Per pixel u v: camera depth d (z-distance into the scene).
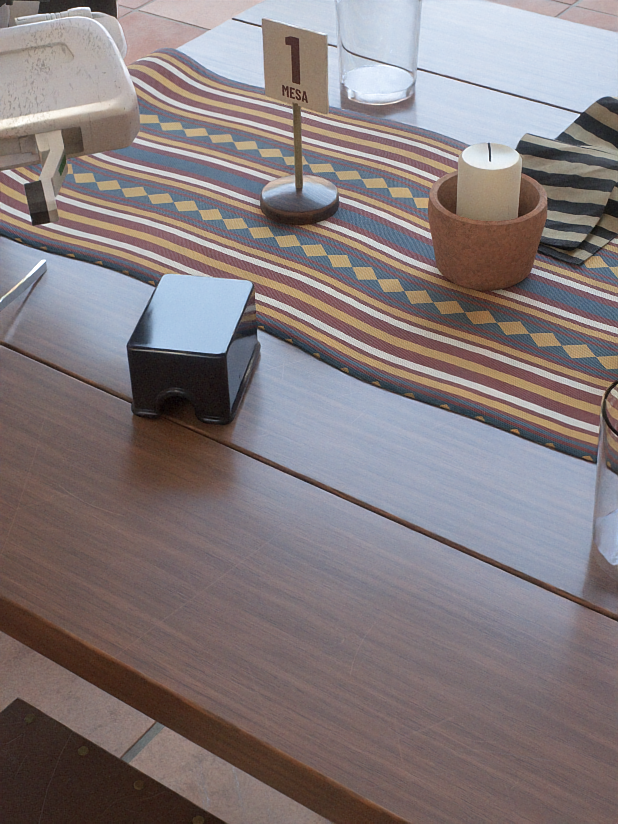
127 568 0.779
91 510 0.816
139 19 3.249
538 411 0.877
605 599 0.753
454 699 0.702
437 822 0.645
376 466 0.842
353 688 0.709
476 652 0.726
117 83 0.774
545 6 3.260
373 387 0.902
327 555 0.784
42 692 1.685
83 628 0.744
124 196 1.098
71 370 0.923
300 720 0.693
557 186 1.072
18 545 0.795
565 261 1.012
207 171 1.126
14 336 0.955
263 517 0.809
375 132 1.171
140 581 0.771
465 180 0.951
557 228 1.040
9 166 0.782
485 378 0.905
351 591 0.762
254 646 0.732
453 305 0.971
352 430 0.869
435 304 0.973
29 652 1.736
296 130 1.041
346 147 1.152
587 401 0.884
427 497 0.819
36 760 1.043
